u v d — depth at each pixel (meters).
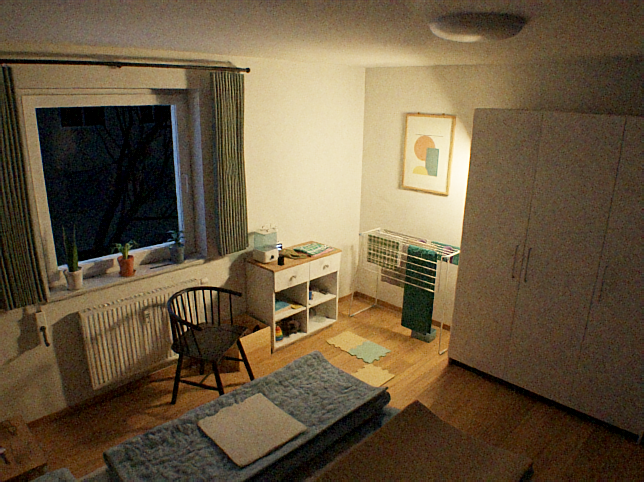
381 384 3.608
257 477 1.910
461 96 3.917
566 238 2.998
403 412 2.237
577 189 2.887
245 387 2.490
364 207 4.948
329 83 4.263
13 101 2.430
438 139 4.152
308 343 4.231
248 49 3.054
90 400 3.262
